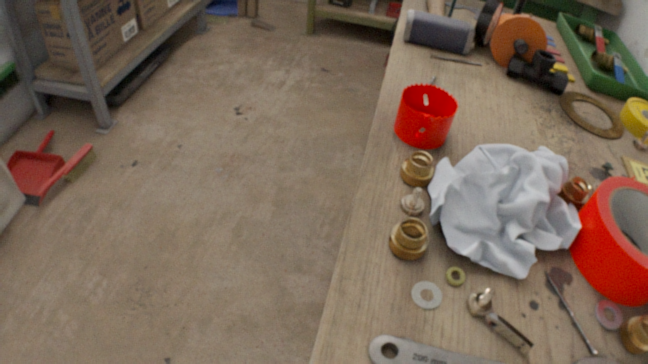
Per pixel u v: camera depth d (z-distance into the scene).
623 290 0.273
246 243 1.210
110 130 1.493
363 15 1.986
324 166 1.462
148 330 0.991
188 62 1.862
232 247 1.195
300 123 1.614
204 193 1.325
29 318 0.950
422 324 0.265
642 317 0.251
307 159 1.479
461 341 0.258
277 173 1.417
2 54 1.256
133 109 1.590
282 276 1.147
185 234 1.208
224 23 2.170
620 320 0.271
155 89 1.695
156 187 1.321
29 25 1.355
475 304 0.269
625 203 0.319
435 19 0.510
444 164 0.347
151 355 0.947
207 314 1.044
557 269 0.304
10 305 0.962
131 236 1.180
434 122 0.360
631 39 0.650
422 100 0.407
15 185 1.151
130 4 1.509
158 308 1.037
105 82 1.394
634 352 0.251
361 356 0.247
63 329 0.950
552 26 0.671
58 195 1.251
